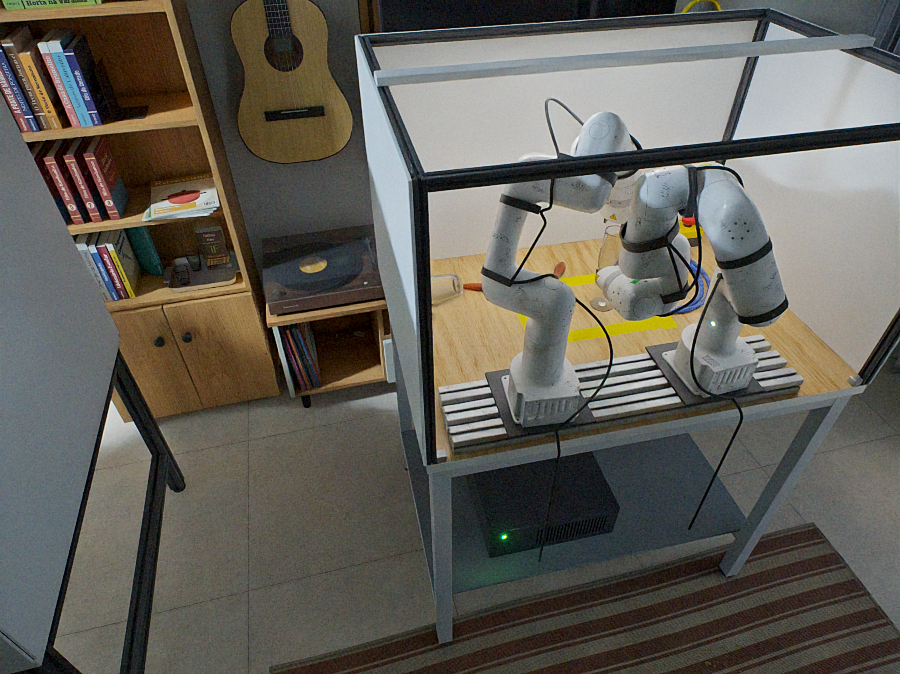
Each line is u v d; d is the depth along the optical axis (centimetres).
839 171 127.5
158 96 181.0
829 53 125.6
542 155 99.6
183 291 202.2
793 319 145.0
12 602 99.2
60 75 154.2
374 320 236.2
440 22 175.1
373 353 247.5
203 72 181.1
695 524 174.9
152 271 209.2
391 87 133.1
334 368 240.8
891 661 166.9
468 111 140.5
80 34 168.5
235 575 188.2
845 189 126.7
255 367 225.5
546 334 104.0
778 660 167.3
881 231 119.8
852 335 130.5
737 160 158.7
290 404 243.3
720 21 137.6
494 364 133.8
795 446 145.9
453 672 165.6
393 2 168.6
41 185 137.1
